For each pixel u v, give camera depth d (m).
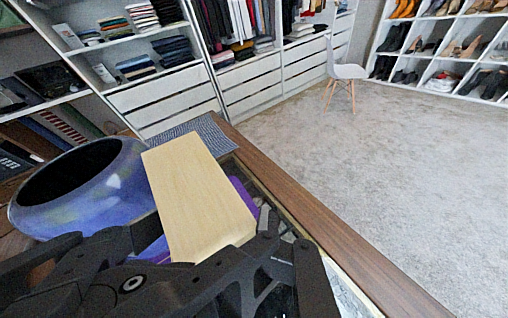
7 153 1.289
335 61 2.678
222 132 0.496
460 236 0.923
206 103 1.829
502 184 1.080
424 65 2.127
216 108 1.932
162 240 0.214
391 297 0.186
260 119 2.210
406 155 1.377
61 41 1.180
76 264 0.058
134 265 0.065
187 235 0.100
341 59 2.792
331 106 2.128
